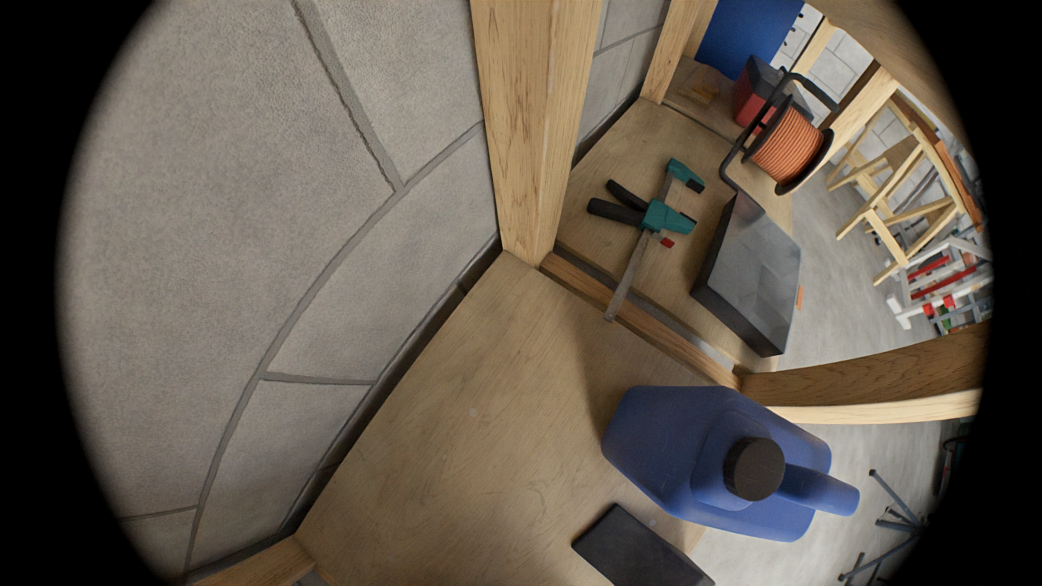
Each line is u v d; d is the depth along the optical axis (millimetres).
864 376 139
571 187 497
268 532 211
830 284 670
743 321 350
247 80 61
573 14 106
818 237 756
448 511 294
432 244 311
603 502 299
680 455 160
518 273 429
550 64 130
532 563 262
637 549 241
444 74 168
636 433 246
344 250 194
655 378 366
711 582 161
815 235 759
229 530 126
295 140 107
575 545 265
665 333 409
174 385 76
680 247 450
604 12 265
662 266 435
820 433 470
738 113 618
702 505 132
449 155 241
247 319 130
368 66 115
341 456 369
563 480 314
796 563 290
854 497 66
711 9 595
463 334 392
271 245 128
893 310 604
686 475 145
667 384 362
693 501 135
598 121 572
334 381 265
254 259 120
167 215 54
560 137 210
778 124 343
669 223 441
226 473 129
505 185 282
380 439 330
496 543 276
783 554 324
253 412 157
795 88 508
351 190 168
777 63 873
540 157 212
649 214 442
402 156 192
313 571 247
